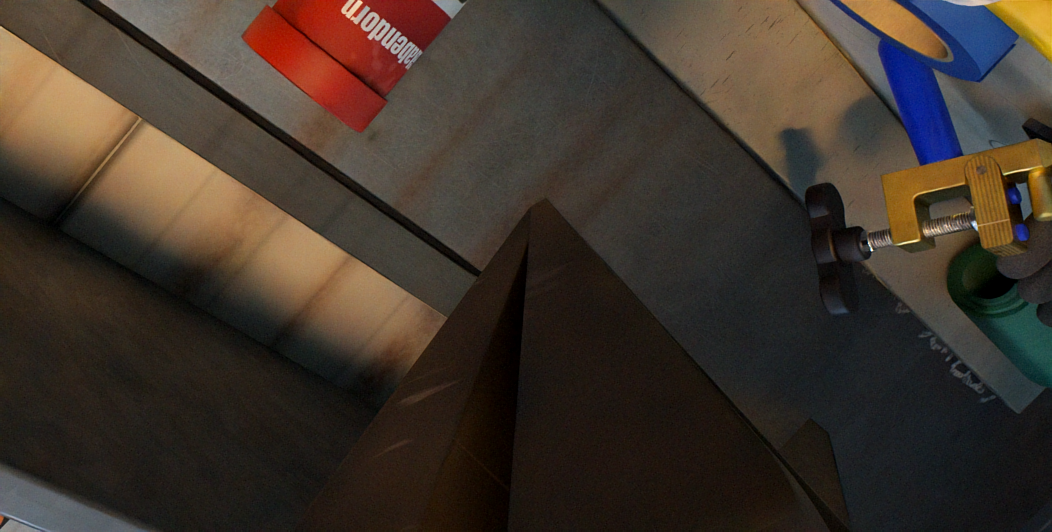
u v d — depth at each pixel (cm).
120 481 59.7
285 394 91.5
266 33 56.4
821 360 127.0
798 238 117.2
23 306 70.7
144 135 88.0
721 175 109.8
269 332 100.1
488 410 11.7
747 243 115.0
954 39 71.9
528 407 10.8
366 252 99.5
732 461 8.7
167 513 60.3
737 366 122.7
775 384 126.2
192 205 92.0
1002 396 138.1
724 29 99.5
